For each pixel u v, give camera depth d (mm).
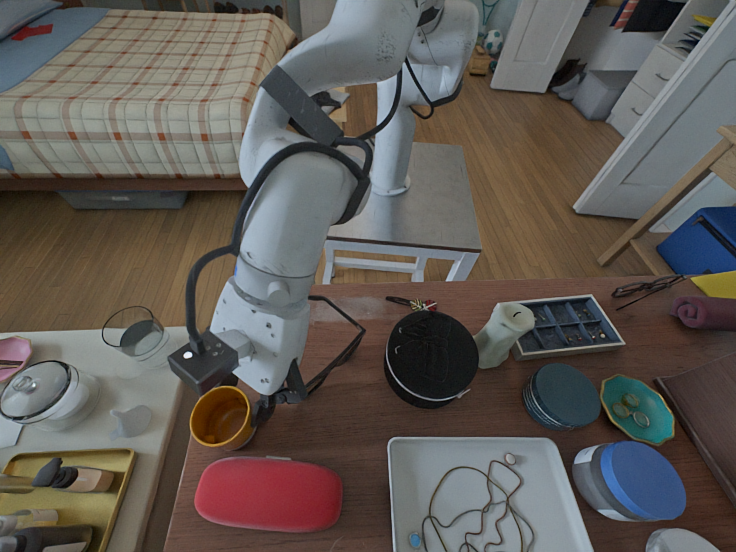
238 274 289
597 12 2797
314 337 493
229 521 325
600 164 2338
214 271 1630
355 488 379
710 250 1306
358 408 433
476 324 517
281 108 330
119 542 419
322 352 479
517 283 571
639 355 496
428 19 512
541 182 2184
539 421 423
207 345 286
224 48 1872
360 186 294
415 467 390
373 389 449
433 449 403
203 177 1607
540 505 373
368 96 2851
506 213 1980
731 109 1455
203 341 271
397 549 342
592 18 2829
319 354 477
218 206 1921
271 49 1951
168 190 1770
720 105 1447
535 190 2129
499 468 393
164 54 1787
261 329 304
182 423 577
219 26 2082
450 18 535
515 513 366
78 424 500
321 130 313
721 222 1299
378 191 863
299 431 413
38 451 477
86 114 1393
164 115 1413
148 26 2029
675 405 441
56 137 1420
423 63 595
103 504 439
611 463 340
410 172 937
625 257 1795
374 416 427
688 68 1358
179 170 1565
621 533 364
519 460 399
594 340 500
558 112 2796
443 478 383
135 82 1572
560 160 2352
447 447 405
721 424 394
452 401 443
